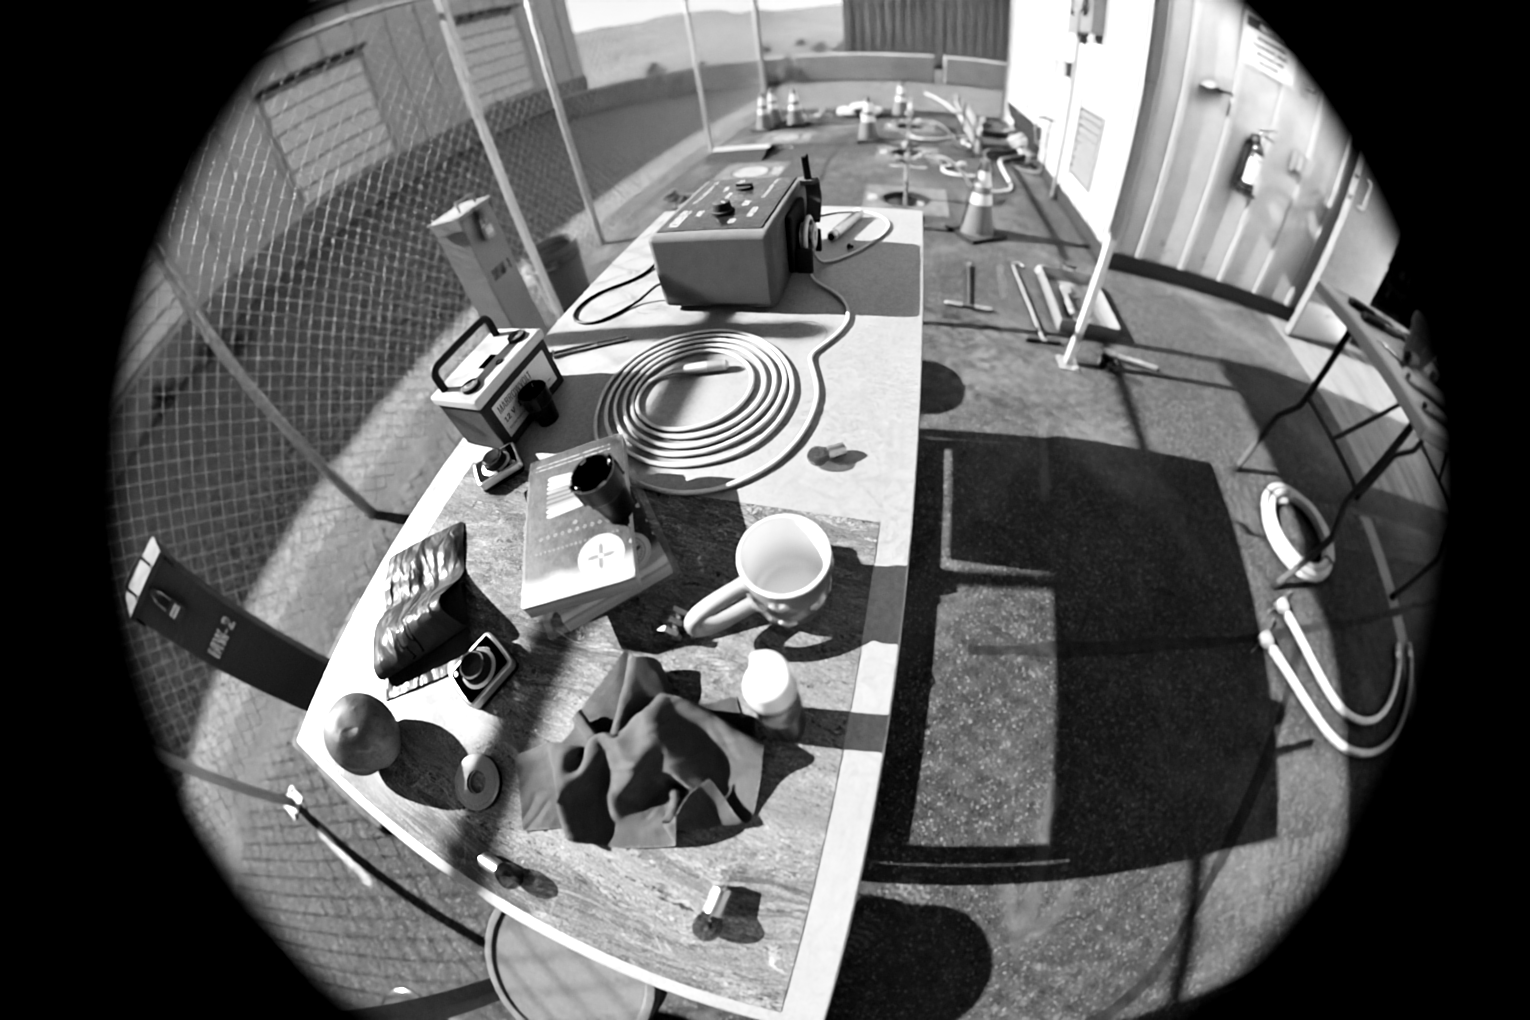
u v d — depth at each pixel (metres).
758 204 0.666
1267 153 1.239
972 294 2.043
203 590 0.550
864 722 0.351
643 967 0.243
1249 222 1.584
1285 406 1.452
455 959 0.672
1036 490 1.353
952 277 2.150
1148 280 2.103
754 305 0.702
